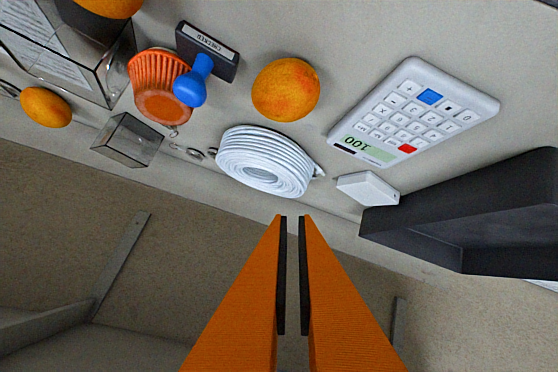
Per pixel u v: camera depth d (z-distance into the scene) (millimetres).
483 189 320
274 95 239
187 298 584
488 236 519
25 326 368
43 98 487
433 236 611
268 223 654
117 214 600
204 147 536
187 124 463
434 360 672
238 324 51
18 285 535
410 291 707
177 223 621
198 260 609
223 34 262
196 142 525
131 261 581
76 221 580
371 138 313
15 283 535
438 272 723
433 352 677
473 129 282
